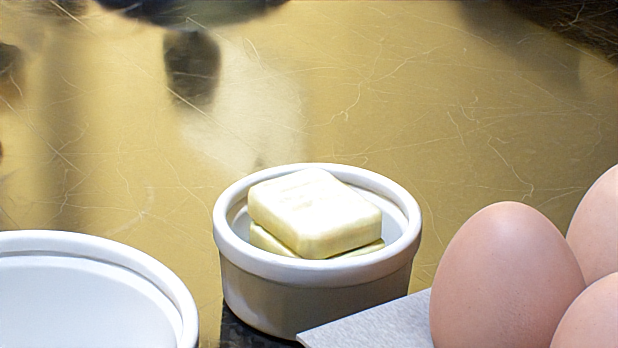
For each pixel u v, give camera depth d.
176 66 0.628
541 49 0.652
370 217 0.458
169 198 0.534
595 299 0.386
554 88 0.619
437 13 0.683
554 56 0.646
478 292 0.409
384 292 0.457
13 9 0.675
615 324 0.380
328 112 0.595
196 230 0.516
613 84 0.624
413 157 0.565
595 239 0.436
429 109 0.600
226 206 0.471
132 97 0.602
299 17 0.675
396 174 0.553
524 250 0.407
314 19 0.674
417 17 0.679
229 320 0.471
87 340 0.431
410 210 0.471
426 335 0.435
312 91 0.611
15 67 0.624
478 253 0.410
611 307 0.383
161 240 0.510
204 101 0.601
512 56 0.645
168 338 0.405
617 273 0.391
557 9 0.690
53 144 0.567
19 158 0.557
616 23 0.678
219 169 0.553
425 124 0.588
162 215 0.524
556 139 0.580
